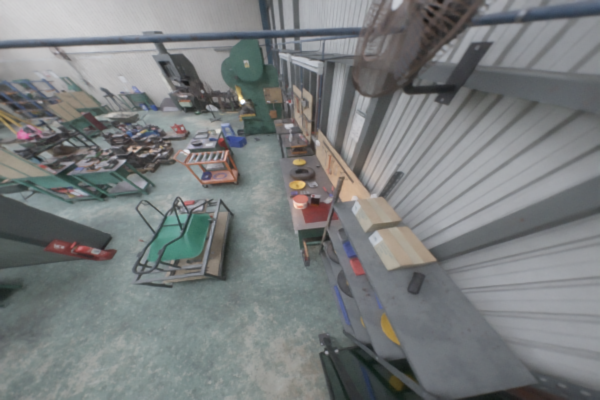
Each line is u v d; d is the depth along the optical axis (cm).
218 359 163.8
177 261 220.2
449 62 73.2
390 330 99.3
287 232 272.3
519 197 58.7
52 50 667.0
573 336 52.9
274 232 273.2
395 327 67.2
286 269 227.4
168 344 173.4
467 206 76.1
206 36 67.6
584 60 42.6
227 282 217.3
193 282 218.6
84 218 309.9
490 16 47.0
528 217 50.5
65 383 155.1
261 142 530.5
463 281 85.1
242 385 150.7
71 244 220.0
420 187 99.9
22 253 206.8
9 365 165.4
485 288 77.2
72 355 169.4
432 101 82.5
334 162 207.5
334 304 195.2
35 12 585.0
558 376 59.2
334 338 172.7
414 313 70.4
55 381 156.3
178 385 152.0
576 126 45.0
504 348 61.7
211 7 624.4
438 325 67.2
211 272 210.0
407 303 73.2
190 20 646.1
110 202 340.7
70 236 222.4
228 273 225.9
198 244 190.4
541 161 52.3
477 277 78.1
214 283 216.9
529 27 50.5
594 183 38.8
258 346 170.0
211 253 228.4
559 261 52.7
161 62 646.3
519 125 55.3
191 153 344.5
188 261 219.8
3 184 309.1
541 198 53.8
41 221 199.0
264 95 478.2
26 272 236.0
